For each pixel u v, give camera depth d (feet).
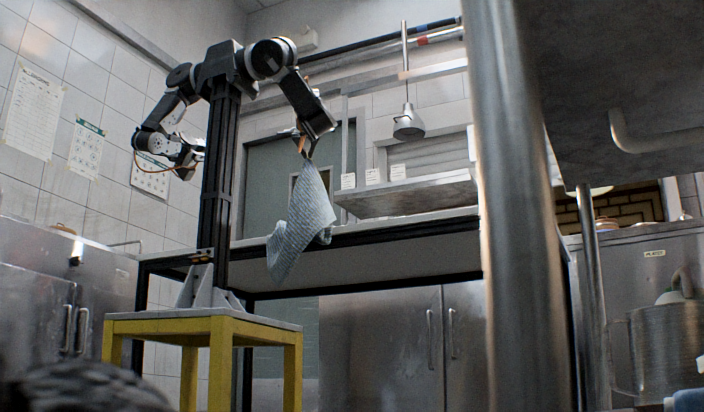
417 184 8.946
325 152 12.409
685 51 2.828
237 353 11.886
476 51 0.988
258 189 12.922
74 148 9.087
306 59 12.990
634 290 6.865
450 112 10.473
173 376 10.435
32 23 8.463
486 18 0.990
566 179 4.661
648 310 2.631
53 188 8.593
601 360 4.251
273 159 12.988
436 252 6.320
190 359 4.887
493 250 0.875
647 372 2.570
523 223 0.858
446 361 7.758
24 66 8.265
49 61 8.754
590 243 4.569
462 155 10.557
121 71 10.318
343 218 9.922
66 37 9.133
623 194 20.198
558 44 2.859
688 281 3.387
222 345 3.657
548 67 3.073
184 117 11.890
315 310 11.373
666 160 4.245
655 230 6.933
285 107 13.068
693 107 3.415
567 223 20.876
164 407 0.558
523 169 0.886
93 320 6.721
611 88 3.254
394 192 9.106
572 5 2.547
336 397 8.234
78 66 9.343
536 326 0.805
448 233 5.240
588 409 6.681
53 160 8.657
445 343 7.844
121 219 9.889
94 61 9.704
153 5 11.340
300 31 13.233
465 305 7.883
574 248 7.375
